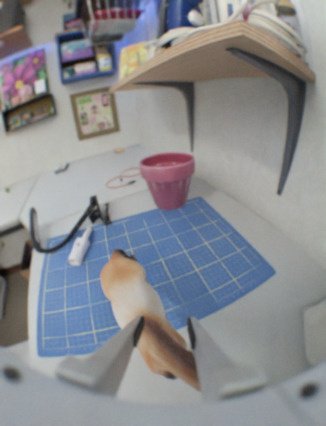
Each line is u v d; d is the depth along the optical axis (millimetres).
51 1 281
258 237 337
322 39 81
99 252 338
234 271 274
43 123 744
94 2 285
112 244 356
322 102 159
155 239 361
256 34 80
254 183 386
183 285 265
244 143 370
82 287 268
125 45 692
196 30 111
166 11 170
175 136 660
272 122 276
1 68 408
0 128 609
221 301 232
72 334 193
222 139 435
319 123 183
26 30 349
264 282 247
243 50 116
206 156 529
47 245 360
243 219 391
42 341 172
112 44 591
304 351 125
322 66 119
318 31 74
